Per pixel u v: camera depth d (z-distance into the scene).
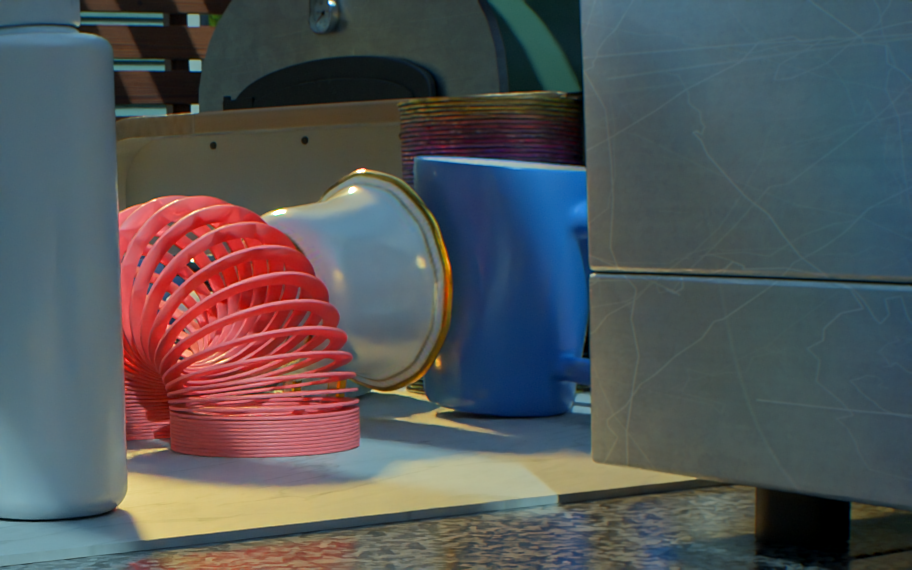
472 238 0.852
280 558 0.549
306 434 0.758
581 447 0.759
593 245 0.559
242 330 0.835
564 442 0.778
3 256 0.598
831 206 0.472
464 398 0.875
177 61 4.013
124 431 0.623
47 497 0.606
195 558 0.555
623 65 0.537
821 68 0.468
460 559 0.537
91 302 0.603
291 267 0.810
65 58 0.589
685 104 0.516
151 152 1.805
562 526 0.587
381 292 0.840
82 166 0.596
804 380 0.488
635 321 0.546
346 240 0.835
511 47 2.813
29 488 0.606
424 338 0.862
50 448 0.604
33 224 0.594
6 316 0.600
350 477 0.692
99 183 0.601
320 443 0.762
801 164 0.480
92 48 0.594
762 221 0.495
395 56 3.027
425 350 0.865
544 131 0.963
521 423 0.854
